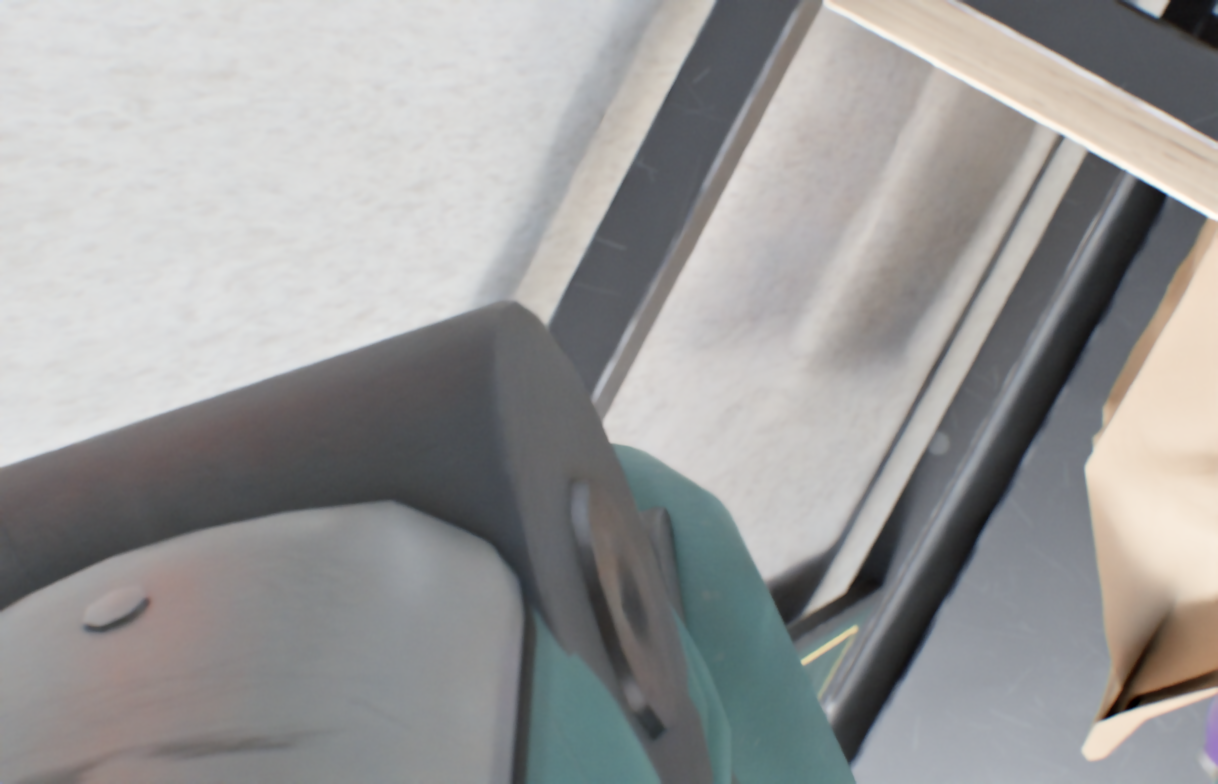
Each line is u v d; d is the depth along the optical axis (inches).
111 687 3.32
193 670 3.31
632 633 4.06
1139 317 84.86
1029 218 71.08
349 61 28.24
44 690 3.38
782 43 35.12
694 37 38.06
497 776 3.22
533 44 32.69
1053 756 86.64
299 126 27.99
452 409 3.79
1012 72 35.30
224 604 3.44
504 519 3.69
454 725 3.23
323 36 27.35
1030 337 69.20
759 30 35.13
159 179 25.79
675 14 36.80
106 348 26.69
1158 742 85.67
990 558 86.73
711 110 35.39
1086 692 86.20
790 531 64.23
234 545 3.58
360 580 3.44
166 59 24.63
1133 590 47.16
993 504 96.20
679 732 4.24
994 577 86.74
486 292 35.97
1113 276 92.81
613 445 5.23
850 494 68.86
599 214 38.50
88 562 3.83
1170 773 85.64
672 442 49.36
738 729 4.82
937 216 60.05
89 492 3.93
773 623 5.00
